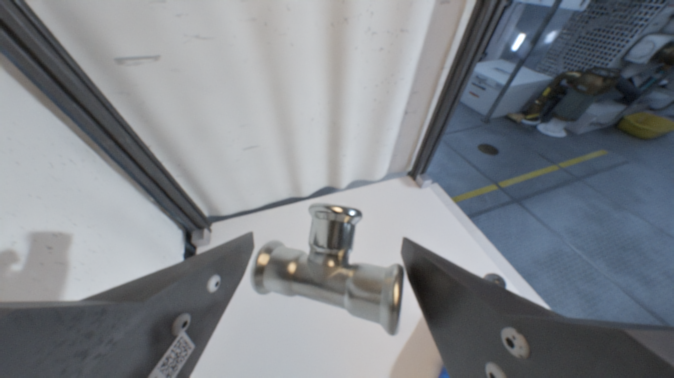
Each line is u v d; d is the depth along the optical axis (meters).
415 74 0.394
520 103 2.291
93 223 0.252
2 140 0.197
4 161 0.189
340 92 0.372
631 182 1.649
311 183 0.525
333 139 0.452
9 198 0.182
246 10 0.261
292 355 0.328
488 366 0.054
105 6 0.222
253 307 0.374
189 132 0.342
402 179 0.584
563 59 2.148
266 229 0.481
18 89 0.222
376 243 0.455
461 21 0.348
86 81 0.241
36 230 0.194
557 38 2.169
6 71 0.215
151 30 0.244
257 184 0.472
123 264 0.275
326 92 0.377
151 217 0.374
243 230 0.480
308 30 0.296
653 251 1.266
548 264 1.220
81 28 0.230
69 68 0.223
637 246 1.289
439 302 0.075
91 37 0.237
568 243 1.305
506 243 1.312
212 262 0.075
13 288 0.175
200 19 0.251
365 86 0.388
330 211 0.100
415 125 0.490
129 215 0.326
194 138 0.352
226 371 0.316
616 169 1.750
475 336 0.060
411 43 0.342
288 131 0.396
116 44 0.245
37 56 0.208
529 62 3.436
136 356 0.051
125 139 0.280
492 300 0.057
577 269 1.199
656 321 1.026
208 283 0.074
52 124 0.247
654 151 1.903
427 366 0.317
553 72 2.407
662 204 1.502
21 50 0.198
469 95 2.452
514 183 1.653
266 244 0.116
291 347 0.335
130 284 0.058
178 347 0.063
